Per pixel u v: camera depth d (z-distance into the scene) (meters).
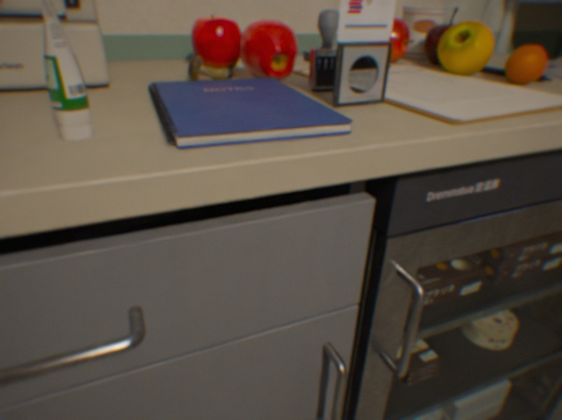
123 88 0.487
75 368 0.328
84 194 0.248
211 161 0.281
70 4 0.453
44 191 0.238
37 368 0.270
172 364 0.368
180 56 0.716
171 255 0.315
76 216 0.252
